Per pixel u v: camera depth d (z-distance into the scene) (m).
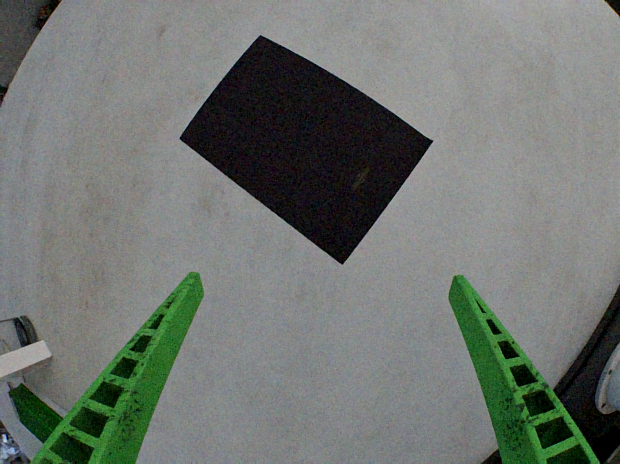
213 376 0.325
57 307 0.361
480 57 0.278
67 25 0.359
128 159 0.334
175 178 0.325
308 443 0.313
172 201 0.326
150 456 0.347
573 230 0.268
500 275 0.283
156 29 0.328
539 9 0.260
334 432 0.308
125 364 0.079
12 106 0.383
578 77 0.258
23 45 0.589
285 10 0.305
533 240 0.276
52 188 0.357
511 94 0.275
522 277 0.279
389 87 0.293
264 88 0.309
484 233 0.284
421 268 0.294
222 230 0.319
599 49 0.246
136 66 0.332
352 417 0.305
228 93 0.314
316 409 0.310
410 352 0.296
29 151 0.368
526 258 0.278
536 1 0.259
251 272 0.315
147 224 0.331
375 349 0.301
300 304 0.310
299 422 0.313
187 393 0.331
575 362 0.262
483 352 0.085
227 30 0.315
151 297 0.333
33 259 0.368
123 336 0.341
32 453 0.430
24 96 0.375
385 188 0.295
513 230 0.280
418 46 0.288
